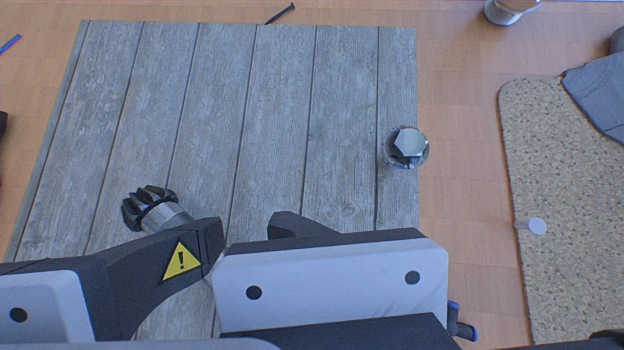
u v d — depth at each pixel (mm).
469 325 197
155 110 260
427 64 254
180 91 263
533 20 259
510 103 237
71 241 234
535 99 237
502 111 236
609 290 198
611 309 195
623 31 232
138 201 190
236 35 275
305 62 262
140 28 284
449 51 256
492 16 254
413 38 261
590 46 248
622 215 210
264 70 263
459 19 264
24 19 298
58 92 272
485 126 237
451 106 243
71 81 274
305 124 247
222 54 270
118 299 64
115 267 64
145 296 75
